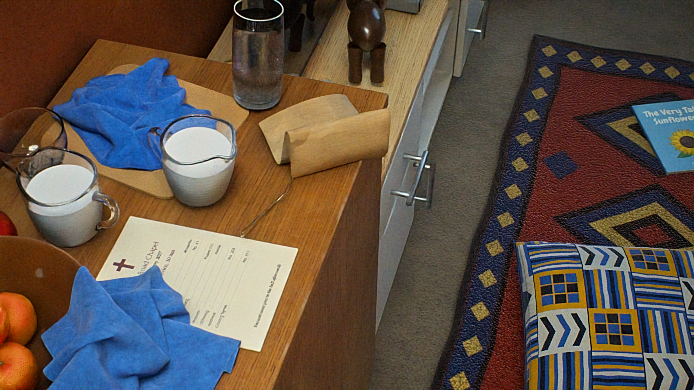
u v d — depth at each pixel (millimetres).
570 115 2497
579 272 1991
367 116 1213
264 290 1111
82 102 1287
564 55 2655
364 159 1255
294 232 1174
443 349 2001
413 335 2044
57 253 1052
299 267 1137
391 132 1732
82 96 1290
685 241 2211
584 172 2359
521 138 2433
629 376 1839
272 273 1128
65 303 1050
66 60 1391
